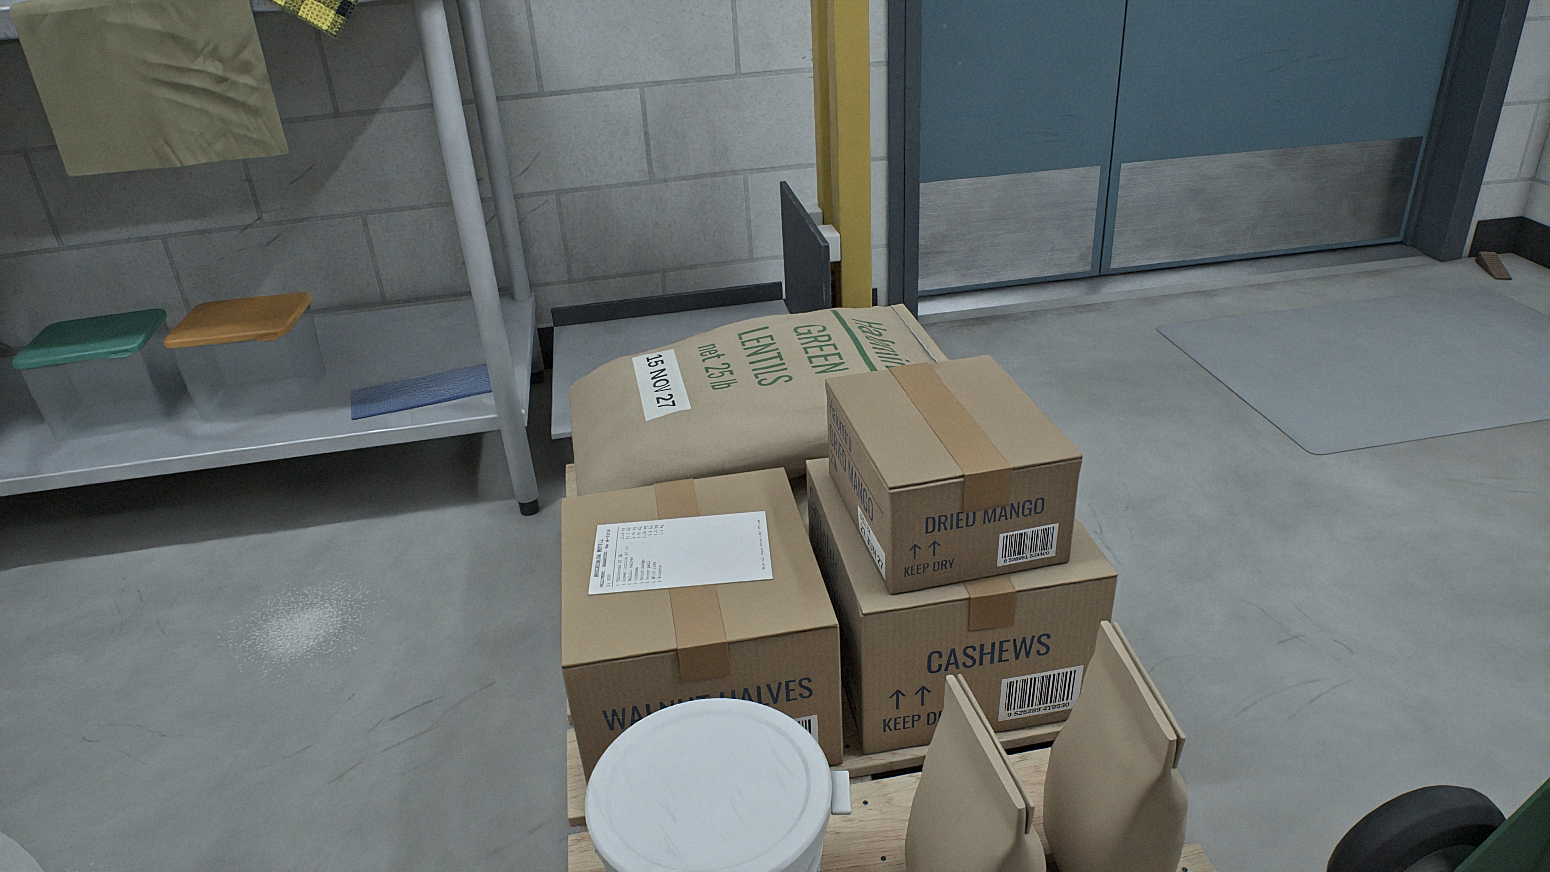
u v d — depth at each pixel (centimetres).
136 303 208.3
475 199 152.2
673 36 202.5
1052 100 235.3
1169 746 77.9
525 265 213.7
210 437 169.3
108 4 127.0
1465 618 143.8
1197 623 146.5
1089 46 230.6
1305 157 253.9
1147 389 208.7
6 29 126.4
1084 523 169.4
